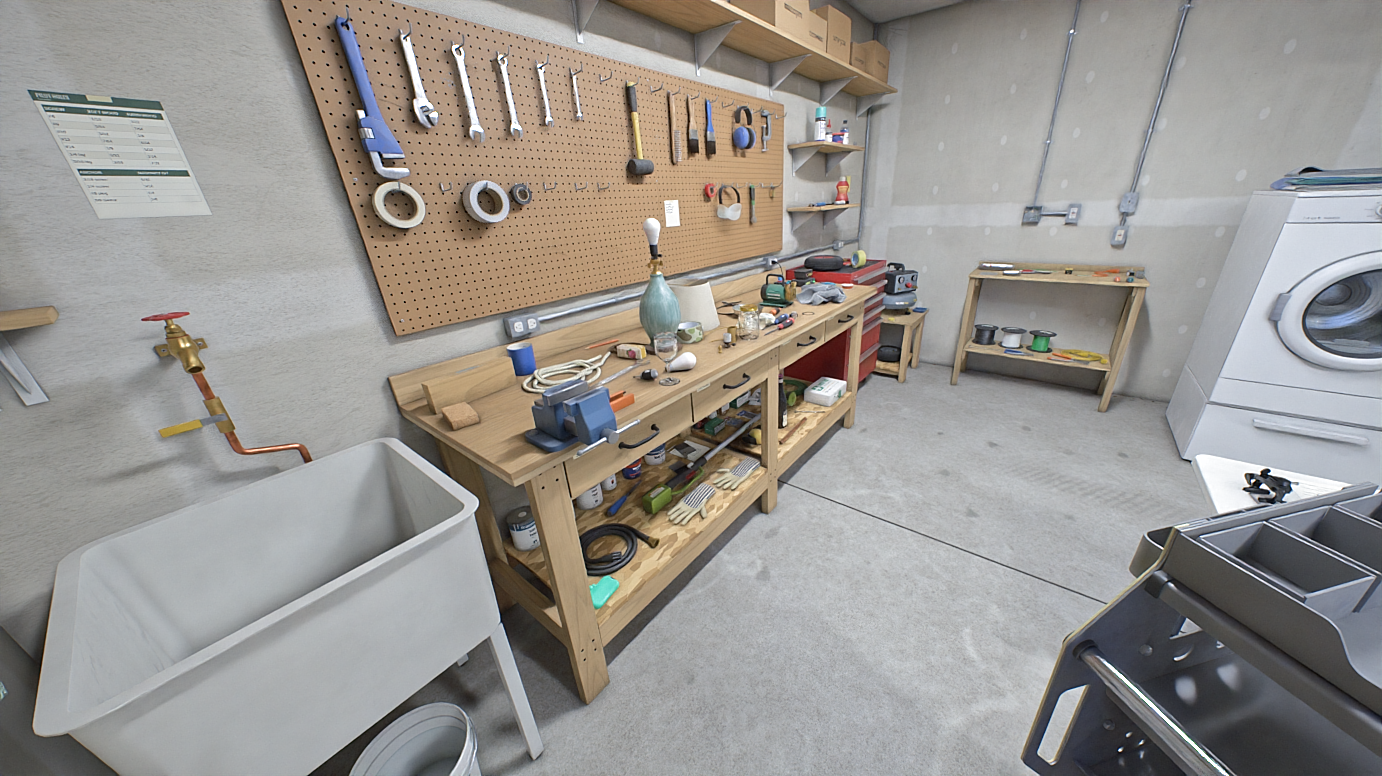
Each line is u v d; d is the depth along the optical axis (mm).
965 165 3261
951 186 3358
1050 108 2884
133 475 929
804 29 2139
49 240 798
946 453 2551
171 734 616
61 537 873
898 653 1459
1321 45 2213
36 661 879
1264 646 461
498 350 1478
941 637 1505
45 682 594
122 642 785
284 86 989
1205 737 596
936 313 3725
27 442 822
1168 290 2836
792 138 2705
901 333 3959
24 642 864
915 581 1725
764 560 1859
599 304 1773
